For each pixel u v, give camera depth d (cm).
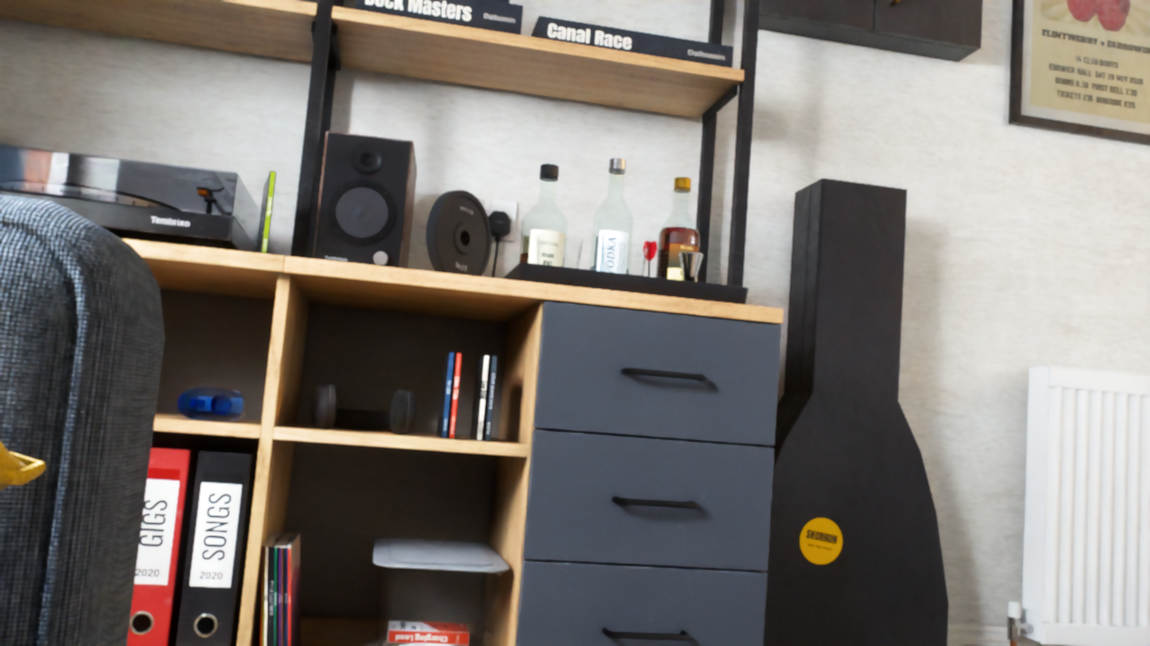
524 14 204.4
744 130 183.3
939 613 192.6
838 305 194.0
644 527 153.0
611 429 153.3
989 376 219.1
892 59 221.1
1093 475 211.2
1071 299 225.1
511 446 151.8
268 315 186.0
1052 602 206.4
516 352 178.0
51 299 38.2
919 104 221.5
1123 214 229.9
